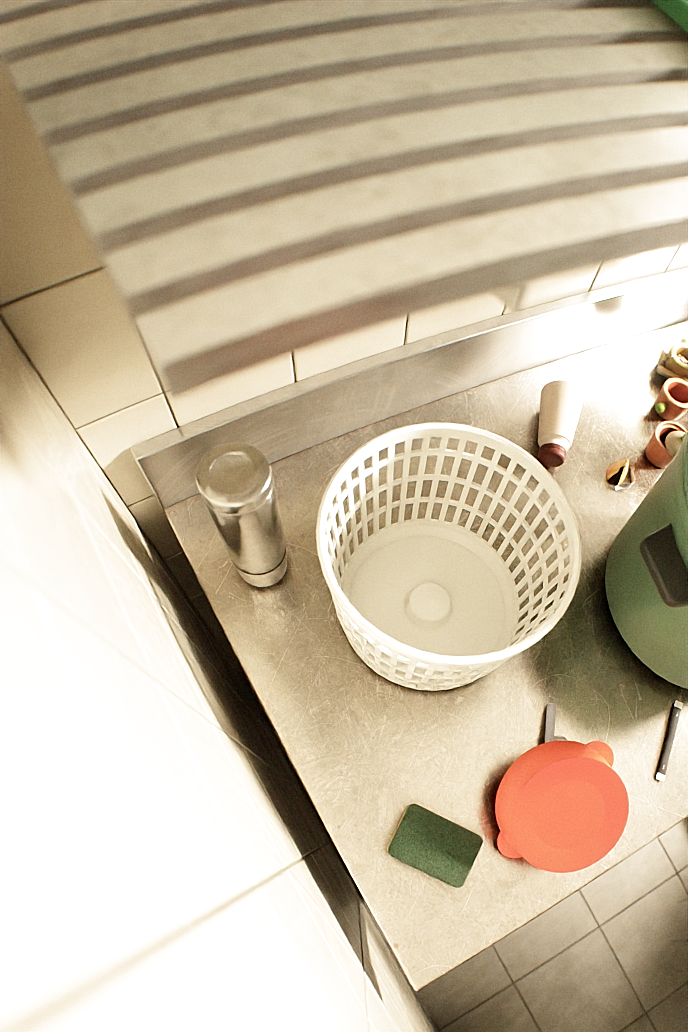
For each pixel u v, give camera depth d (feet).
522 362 2.513
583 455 2.531
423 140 0.671
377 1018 1.711
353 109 0.670
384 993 2.334
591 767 1.944
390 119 0.671
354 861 2.094
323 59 0.680
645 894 5.271
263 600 2.210
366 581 2.266
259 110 0.645
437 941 2.086
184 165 0.612
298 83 0.689
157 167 0.627
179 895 0.642
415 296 0.646
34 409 1.176
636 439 2.592
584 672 2.345
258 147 0.632
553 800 1.968
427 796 2.171
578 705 2.316
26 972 0.311
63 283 1.276
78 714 0.615
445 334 2.162
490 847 2.171
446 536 2.338
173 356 0.563
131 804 0.646
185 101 0.645
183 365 0.575
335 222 0.624
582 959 5.081
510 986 4.955
